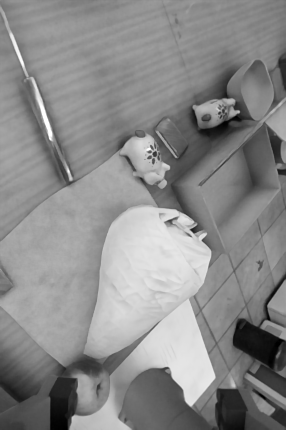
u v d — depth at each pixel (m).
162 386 0.672
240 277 2.276
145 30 0.397
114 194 0.407
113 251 0.332
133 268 0.311
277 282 2.690
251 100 0.555
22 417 0.104
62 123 0.348
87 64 0.354
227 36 0.499
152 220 0.324
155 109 0.428
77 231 0.381
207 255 0.343
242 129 0.519
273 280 2.633
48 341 0.379
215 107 0.440
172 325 0.746
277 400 2.316
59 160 0.334
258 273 2.441
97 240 0.402
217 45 0.487
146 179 0.394
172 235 0.319
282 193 2.485
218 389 0.127
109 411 0.661
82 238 0.387
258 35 0.552
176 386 0.687
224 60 0.503
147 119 0.422
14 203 0.329
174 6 0.420
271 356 2.067
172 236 0.317
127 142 0.381
